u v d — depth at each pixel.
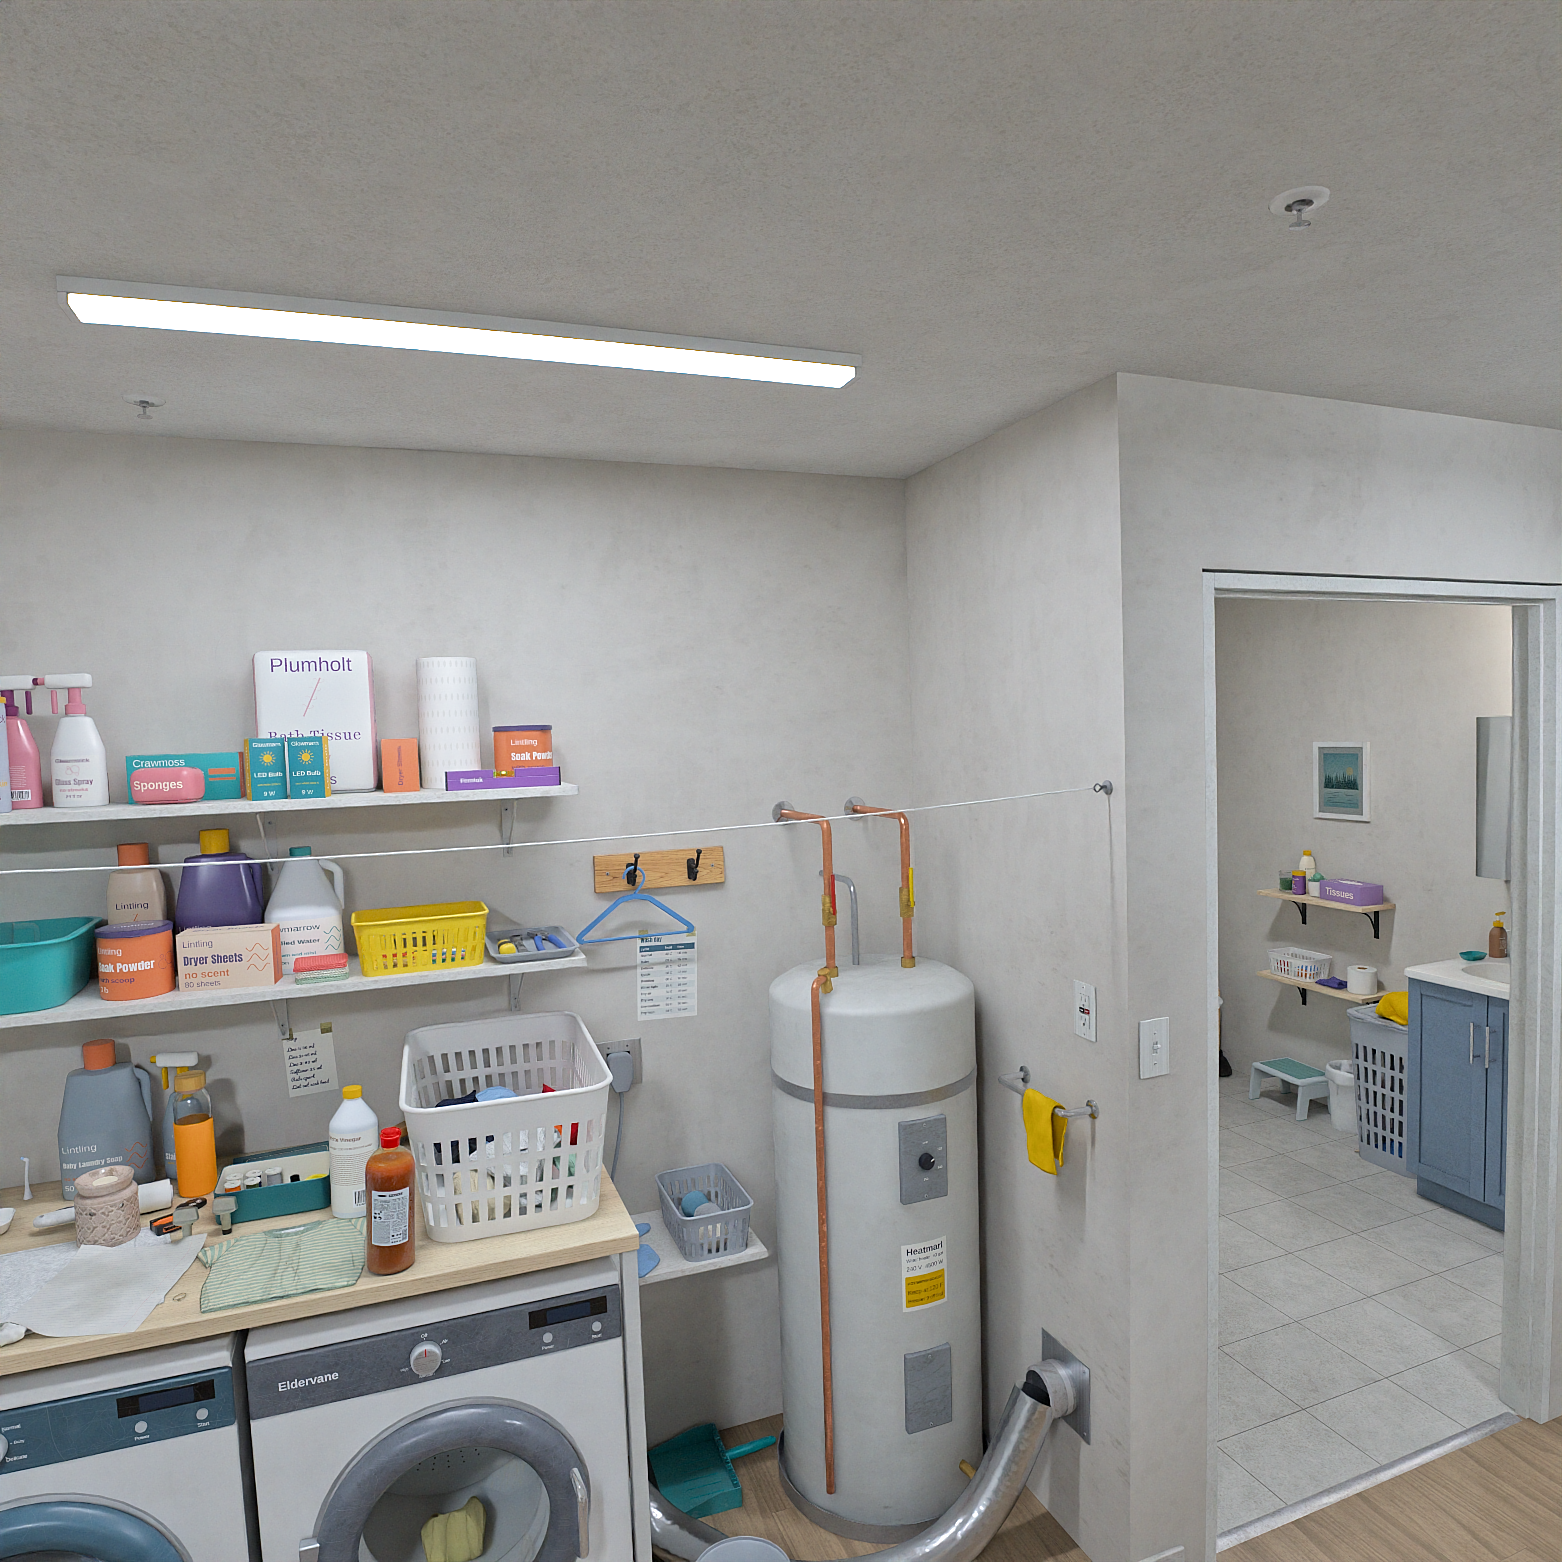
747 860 2.581
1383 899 4.323
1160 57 0.988
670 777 2.502
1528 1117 2.484
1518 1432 2.464
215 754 2.038
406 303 1.503
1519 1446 2.415
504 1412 1.713
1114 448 1.924
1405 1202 3.681
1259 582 2.048
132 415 1.948
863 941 2.705
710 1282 2.587
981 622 2.387
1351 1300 3.077
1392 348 1.811
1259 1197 3.776
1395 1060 3.878
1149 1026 1.982
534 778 2.151
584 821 2.431
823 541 2.623
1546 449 2.351
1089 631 2.022
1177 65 1.001
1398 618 4.193
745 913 2.584
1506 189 1.252
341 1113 1.879
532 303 1.522
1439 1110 3.589
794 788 2.619
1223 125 1.107
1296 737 4.709
